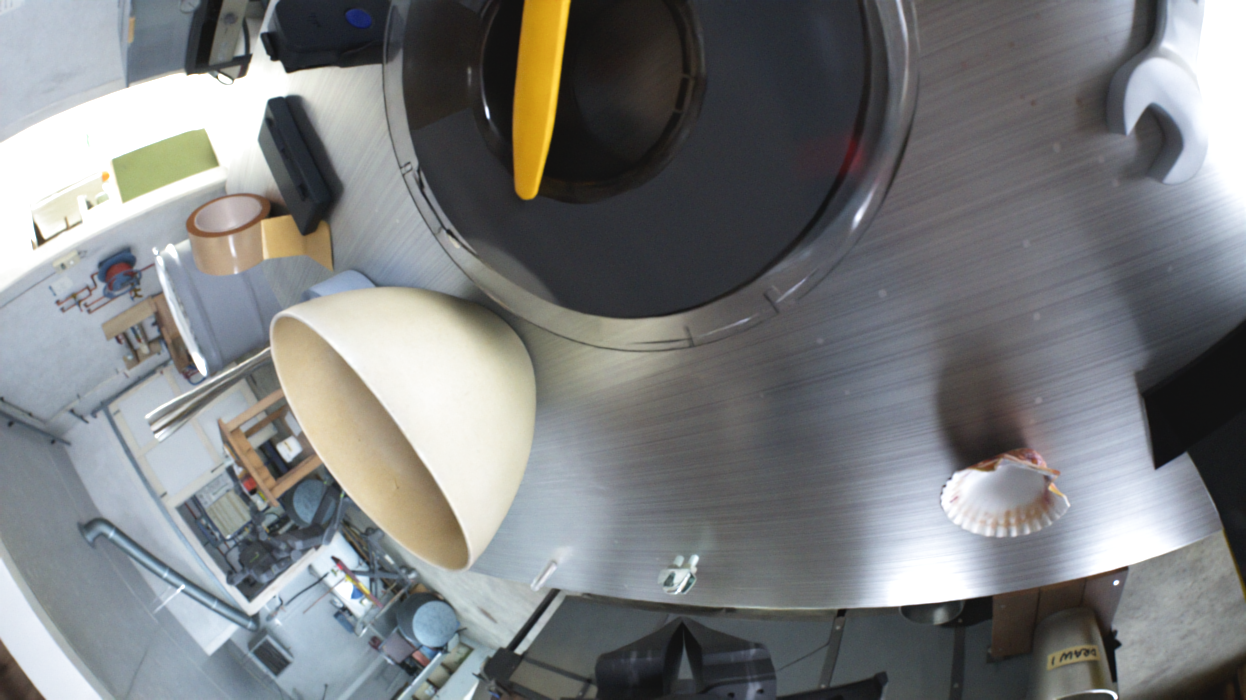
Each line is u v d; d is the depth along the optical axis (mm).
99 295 2051
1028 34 87
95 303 2063
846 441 207
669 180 126
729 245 128
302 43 155
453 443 184
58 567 1412
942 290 151
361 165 285
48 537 1480
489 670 2066
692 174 122
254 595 4344
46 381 1955
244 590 4964
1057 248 117
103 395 3183
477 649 5002
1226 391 73
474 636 4964
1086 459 138
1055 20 77
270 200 392
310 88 274
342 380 291
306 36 156
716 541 293
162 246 2383
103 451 3207
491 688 1945
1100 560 146
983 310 145
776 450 231
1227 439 65
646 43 160
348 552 5559
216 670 3270
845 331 182
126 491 3342
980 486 173
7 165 1561
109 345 2659
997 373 152
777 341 201
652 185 130
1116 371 117
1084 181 99
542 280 170
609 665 163
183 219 2362
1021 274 130
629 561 361
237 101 1926
